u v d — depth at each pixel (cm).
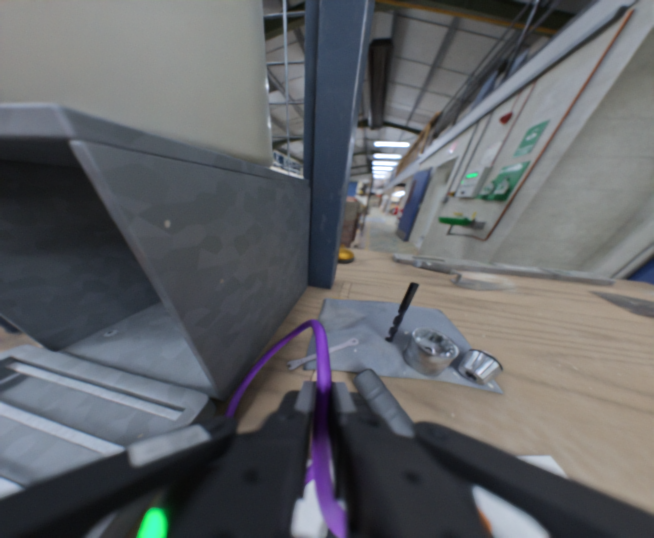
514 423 15.6
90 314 20.9
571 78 105.6
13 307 16.0
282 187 17.5
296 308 29.3
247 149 12.9
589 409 17.2
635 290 45.9
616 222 111.9
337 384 8.1
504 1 297.3
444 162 283.6
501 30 354.0
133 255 23.7
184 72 8.7
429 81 526.7
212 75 9.6
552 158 106.6
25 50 6.3
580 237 119.9
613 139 94.1
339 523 6.9
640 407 17.7
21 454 11.8
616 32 86.3
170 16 7.8
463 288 40.5
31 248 16.3
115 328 22.5
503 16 306.3
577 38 106.1
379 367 19.9
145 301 26.3
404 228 409.1
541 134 117.7
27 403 14.4
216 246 11.1
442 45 417.6
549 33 290.2
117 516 8.7
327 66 19.1
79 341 20.3
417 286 17.9
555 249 126.6
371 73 478.3
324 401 7.6
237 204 12.1
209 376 13.2
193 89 9.2
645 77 82.2
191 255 9.5
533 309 33.8
